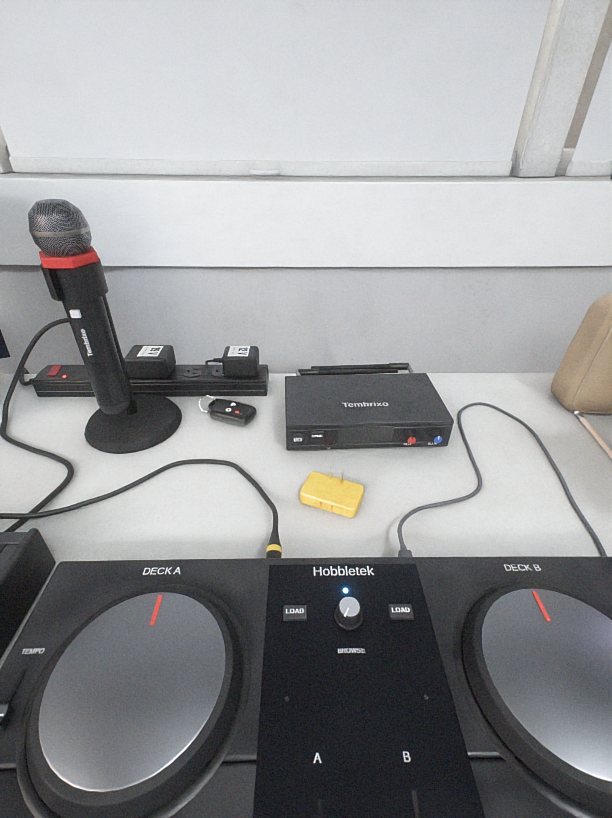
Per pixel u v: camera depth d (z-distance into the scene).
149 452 0.529
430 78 0.723
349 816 0.224
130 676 0.265
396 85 0.727
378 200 0.769
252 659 0.288
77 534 0.424
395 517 0.444
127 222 0.784
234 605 0.319
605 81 0.721
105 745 0.236
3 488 0.477
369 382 0.587
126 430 0.538
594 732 0.243
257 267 0.853
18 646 0.295
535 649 0.280
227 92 0.728
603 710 0.252
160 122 0.751
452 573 0.343
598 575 0.344
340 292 0.886
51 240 0.383
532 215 0.789
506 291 0.891
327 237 0.804
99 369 0.467
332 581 0.336
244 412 0.578
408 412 0.526
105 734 0.241
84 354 0.457
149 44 0.693
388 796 0.231
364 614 0.314
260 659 0.288
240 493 0.472
